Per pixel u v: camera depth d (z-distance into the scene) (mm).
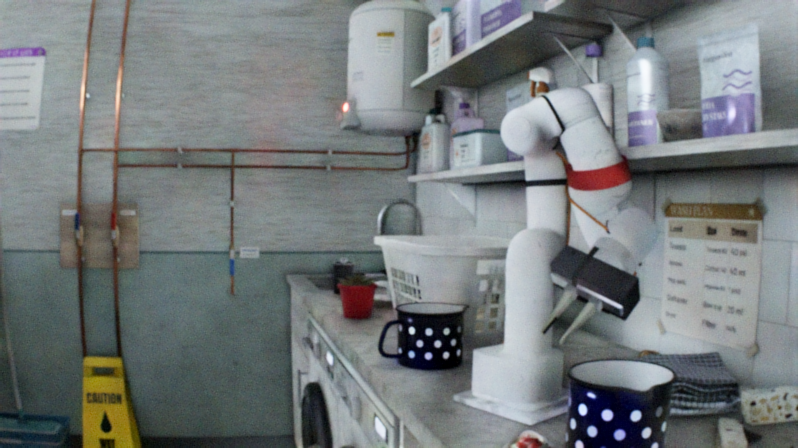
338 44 2957
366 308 1814
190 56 2752
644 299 1373
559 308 894
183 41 2738
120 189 2678
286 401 2933
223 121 2811
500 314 1448
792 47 926
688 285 1220
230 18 2799
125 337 2699
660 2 1210
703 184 1181
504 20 1719
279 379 2921
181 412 2782
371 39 2551
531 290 984
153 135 2716
